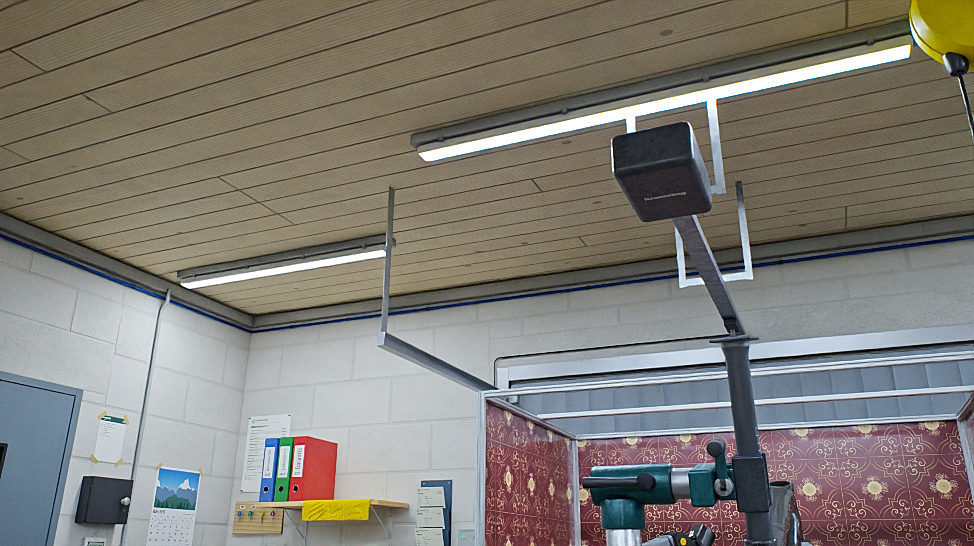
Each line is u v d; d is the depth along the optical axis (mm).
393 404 4020
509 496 2608
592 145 2664
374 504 3542
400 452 3911
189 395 4073
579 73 2269
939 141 2618
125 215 3250
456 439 3806
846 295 3279
